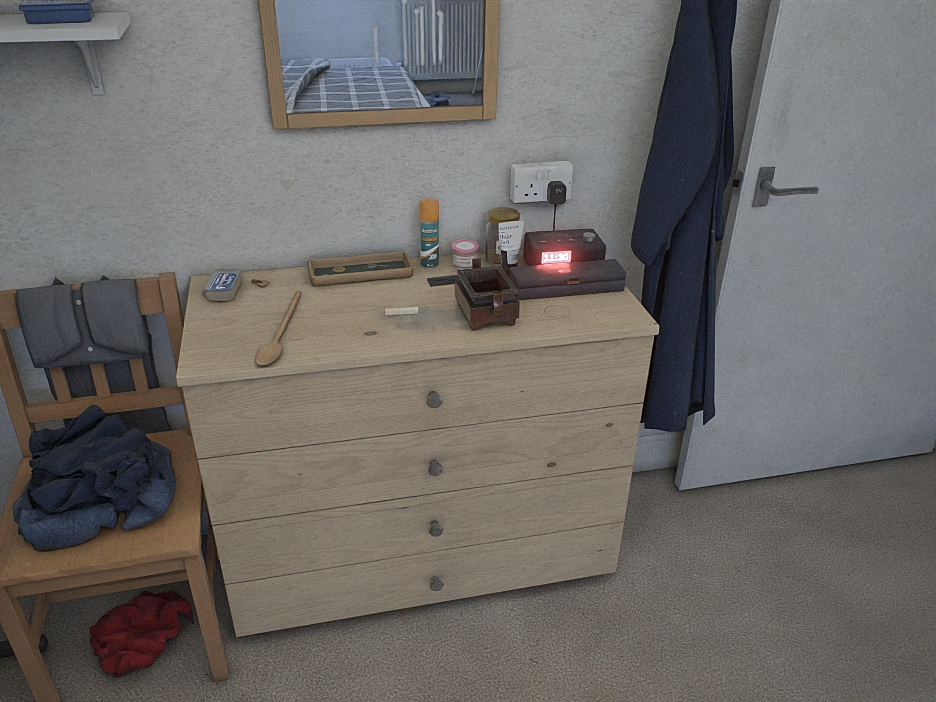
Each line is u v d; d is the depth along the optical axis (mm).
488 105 1811
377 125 1802
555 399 1775
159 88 1659
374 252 1965
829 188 2010
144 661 1900
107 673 1911
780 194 1909
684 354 1937
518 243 1864
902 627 2067
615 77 1870
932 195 2095
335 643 1994
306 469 1720
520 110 1859
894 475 2575
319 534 1827
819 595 2152
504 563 2022
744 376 2285
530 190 1932
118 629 1955
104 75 1623
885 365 2393
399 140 1832
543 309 1777
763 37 1900
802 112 1879
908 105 1934
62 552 1636
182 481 1824
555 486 1918
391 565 1934
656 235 1815
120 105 1659
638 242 1849
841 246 2116
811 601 2134
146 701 1850
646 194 1808
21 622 1668
